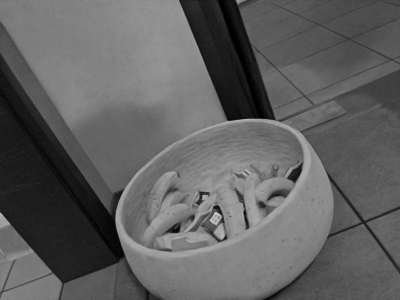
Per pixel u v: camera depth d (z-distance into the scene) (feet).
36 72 2.799
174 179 2.873
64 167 2.583
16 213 2.594
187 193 3.130
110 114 3.029
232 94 3.017
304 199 1.975
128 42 2.780
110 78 2.890
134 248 2.085
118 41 2.768
